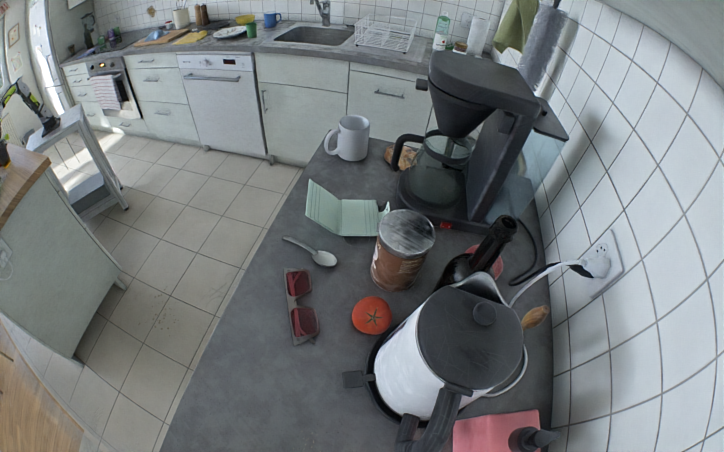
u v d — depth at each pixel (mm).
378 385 389
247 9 1744
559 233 566
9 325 1008
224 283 1491
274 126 1808
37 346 1021
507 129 429
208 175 2015
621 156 382
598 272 369
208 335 1300
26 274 719
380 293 534
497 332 268
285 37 1561
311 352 456
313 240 601
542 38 588
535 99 391
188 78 1574
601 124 451
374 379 398
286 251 579
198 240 1652
